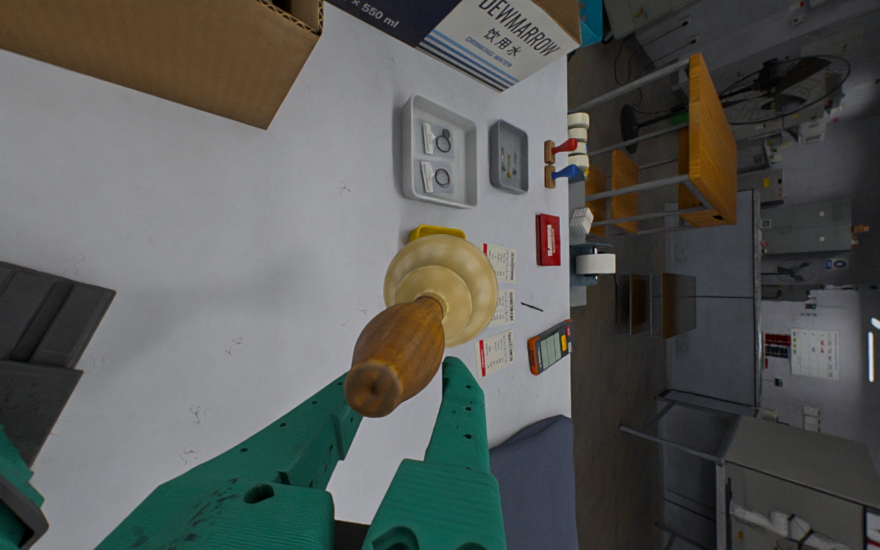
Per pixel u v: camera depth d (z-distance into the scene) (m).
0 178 0.199
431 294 0.156
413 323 0.082
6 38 0.190
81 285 0.195
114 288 0.231
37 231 0.208
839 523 2.864
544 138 0.623
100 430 0.226
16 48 0.198
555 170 0.623
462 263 0.195
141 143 0.242
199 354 0.264
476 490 0.050
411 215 0.409
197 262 0.263
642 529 3.625
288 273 0.310
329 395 0.091
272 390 0.300
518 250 0.563
